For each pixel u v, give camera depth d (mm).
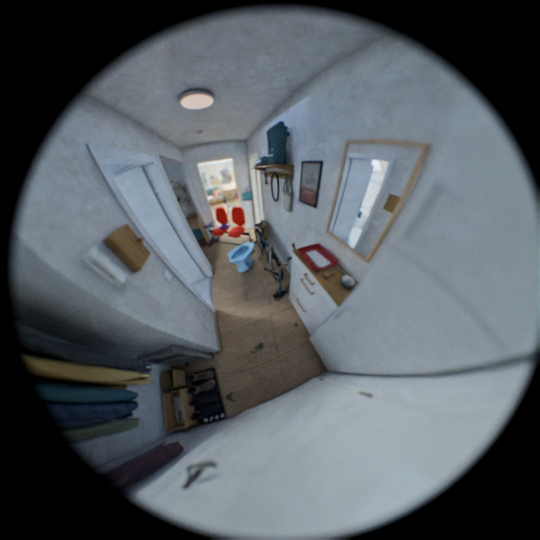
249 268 2343
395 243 284
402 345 318
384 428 159
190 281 2012
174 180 1807
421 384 219
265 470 162
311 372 1158
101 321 320
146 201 912
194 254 1717
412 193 335
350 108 333
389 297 349
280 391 1028
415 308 264
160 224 1168
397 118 217
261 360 1262
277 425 436
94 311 274
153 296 602
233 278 2164
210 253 2731
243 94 498
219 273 2256
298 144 803
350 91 269
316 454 180
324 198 851
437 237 175
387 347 385
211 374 1071
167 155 1002
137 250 491
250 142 1727
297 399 709
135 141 432
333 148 567
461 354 134
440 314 194
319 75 296
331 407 409
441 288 188
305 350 1339
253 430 445
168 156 1031
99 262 257
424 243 208
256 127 1263
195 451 305
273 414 595
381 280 366
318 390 699
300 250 1072
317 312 1038
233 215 2478
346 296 750
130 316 392
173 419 661
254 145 1623
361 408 293
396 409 191
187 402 797
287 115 707
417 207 195
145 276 573
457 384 116
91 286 229
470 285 123
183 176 1797
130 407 264
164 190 955
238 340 1421
